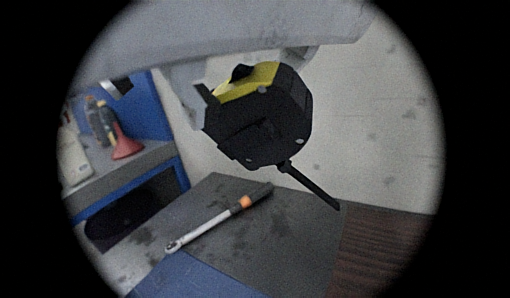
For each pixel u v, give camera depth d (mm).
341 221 348
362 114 312
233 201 473
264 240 344
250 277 279
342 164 379
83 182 480
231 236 367
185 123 631
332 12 70
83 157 487
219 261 316
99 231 691
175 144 741
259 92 86
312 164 422
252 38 55
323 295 230
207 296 257
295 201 430
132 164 587
